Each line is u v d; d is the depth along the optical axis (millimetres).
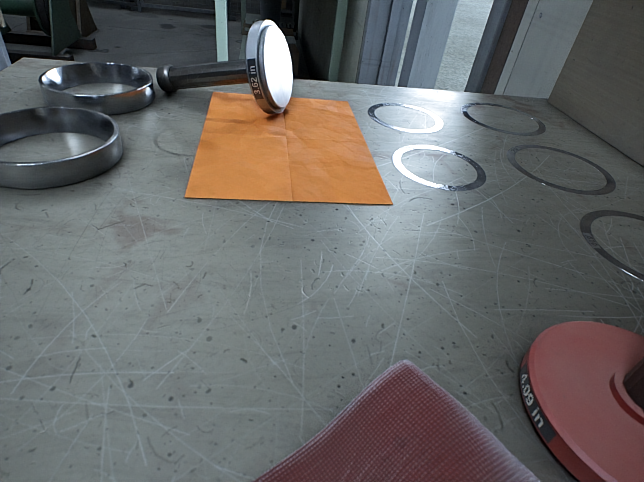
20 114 358
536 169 428
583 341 220
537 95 668
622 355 214
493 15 778
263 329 227
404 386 178
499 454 155
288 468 169
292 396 197
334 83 579
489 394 210
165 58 3497
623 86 489
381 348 225
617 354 215
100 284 239
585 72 547
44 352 201
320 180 360
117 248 265
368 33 1721
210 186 333
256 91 412
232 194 327
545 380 198
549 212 361
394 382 182
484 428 165
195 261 263
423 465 149
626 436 178
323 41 2947
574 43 567
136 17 4525
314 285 258
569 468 178
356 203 338
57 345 205
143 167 346
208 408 188
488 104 579
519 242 320
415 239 308
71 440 171
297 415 190
